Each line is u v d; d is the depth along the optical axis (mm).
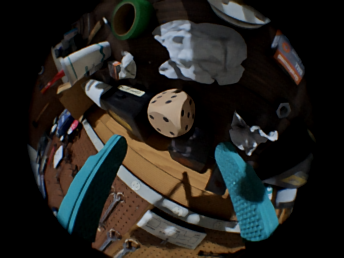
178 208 196
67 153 268
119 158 67
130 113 175
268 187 130
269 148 121
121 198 224
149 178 280
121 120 241
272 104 79
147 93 216
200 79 103
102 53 140
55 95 389
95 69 204
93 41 133
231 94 125
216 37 62
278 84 52
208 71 97
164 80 180
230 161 59
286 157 57
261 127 121
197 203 222
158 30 87
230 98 131
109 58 190
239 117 136
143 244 110
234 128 163
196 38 70
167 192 251
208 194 238
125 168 278
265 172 105
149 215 185
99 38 121
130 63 166
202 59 86
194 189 254
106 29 91
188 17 56
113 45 142
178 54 87
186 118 161
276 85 56
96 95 256
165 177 283
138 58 159
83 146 340
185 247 101
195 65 93
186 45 82
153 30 92
